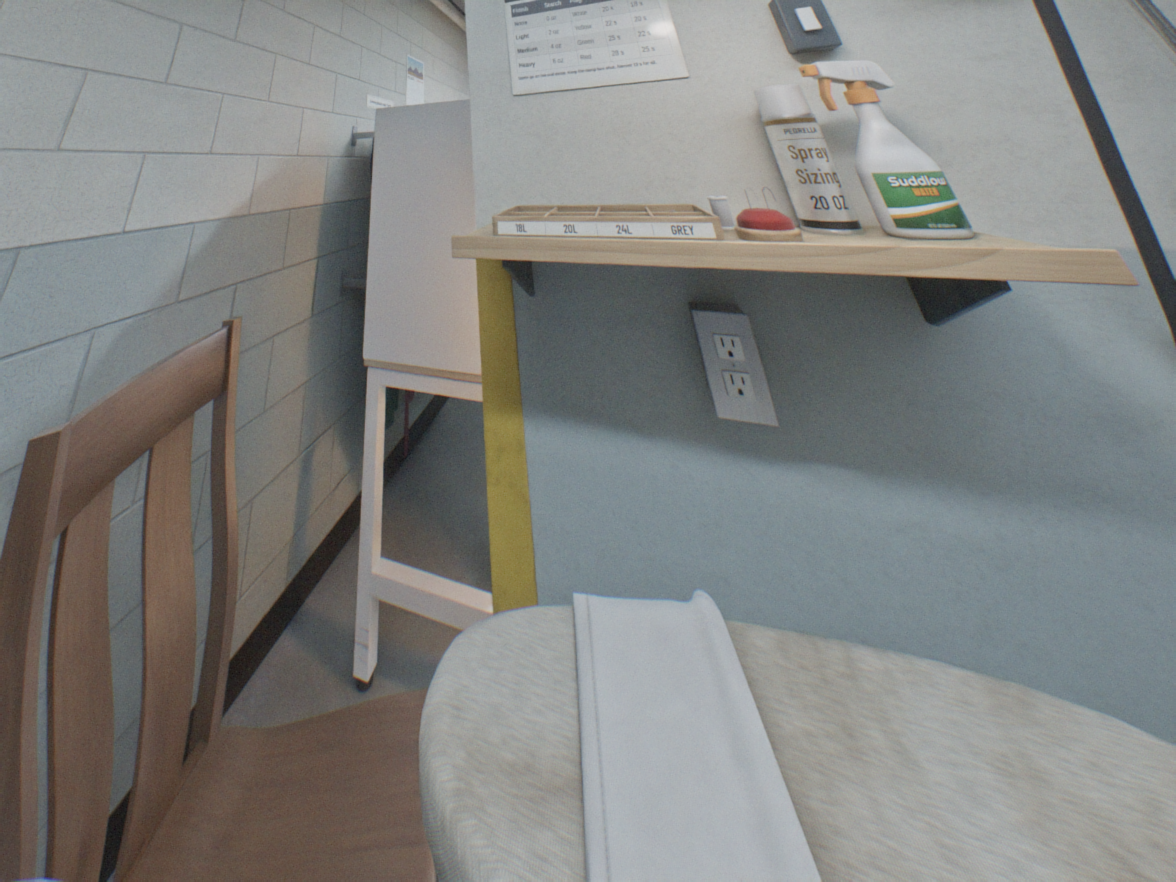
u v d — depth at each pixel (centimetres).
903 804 27.3
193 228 117.0
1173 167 46.8
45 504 49.6
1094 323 44.7
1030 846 25.5
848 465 47.3
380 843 53.3
